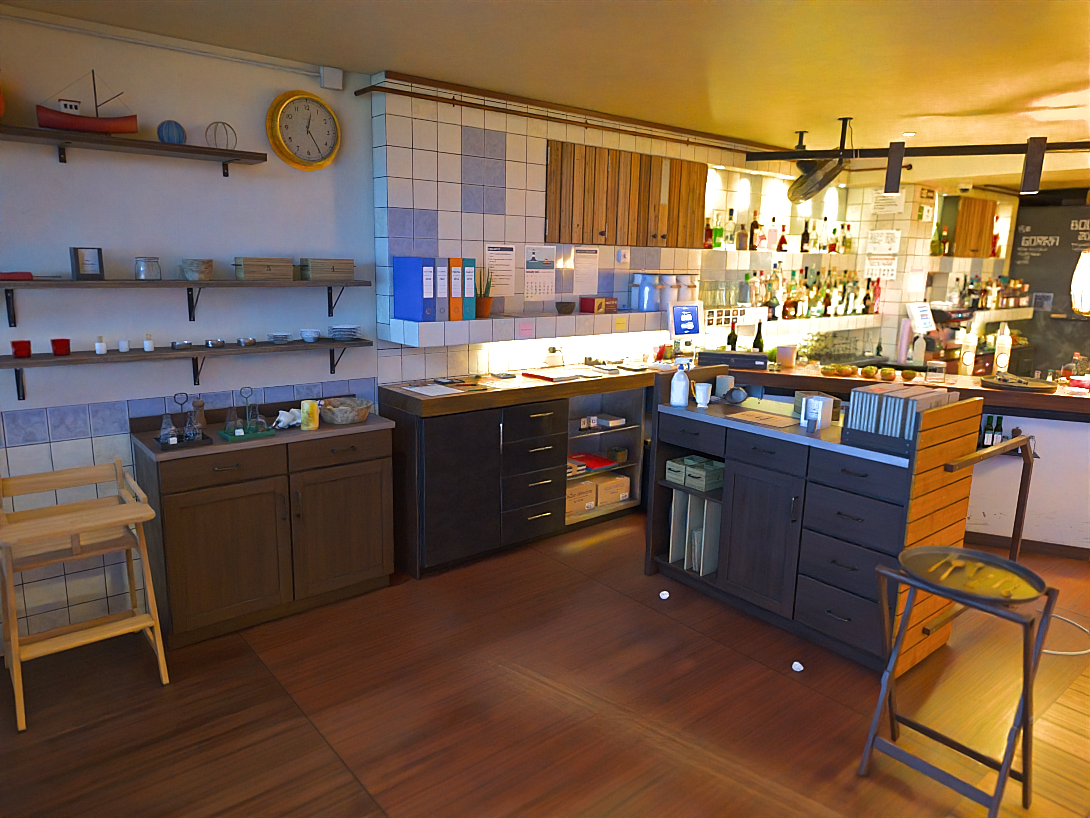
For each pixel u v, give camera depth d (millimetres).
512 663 3160
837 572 3183
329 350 3842
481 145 4049
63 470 2954
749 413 3655
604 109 4452
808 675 3123
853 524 3102
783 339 6523
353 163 3759
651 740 2678
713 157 5294
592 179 4586
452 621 3510
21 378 2927
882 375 4643
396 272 3800
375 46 3213
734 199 5762
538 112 4255
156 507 3089
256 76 3400
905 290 6549
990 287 7479
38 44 2883
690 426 3723
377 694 2919
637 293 4886
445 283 3708
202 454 3088
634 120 4717
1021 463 4472
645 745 2649
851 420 3135
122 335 3227
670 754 2605
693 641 3376
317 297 3755
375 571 3726
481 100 4002
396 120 3710
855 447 3050
